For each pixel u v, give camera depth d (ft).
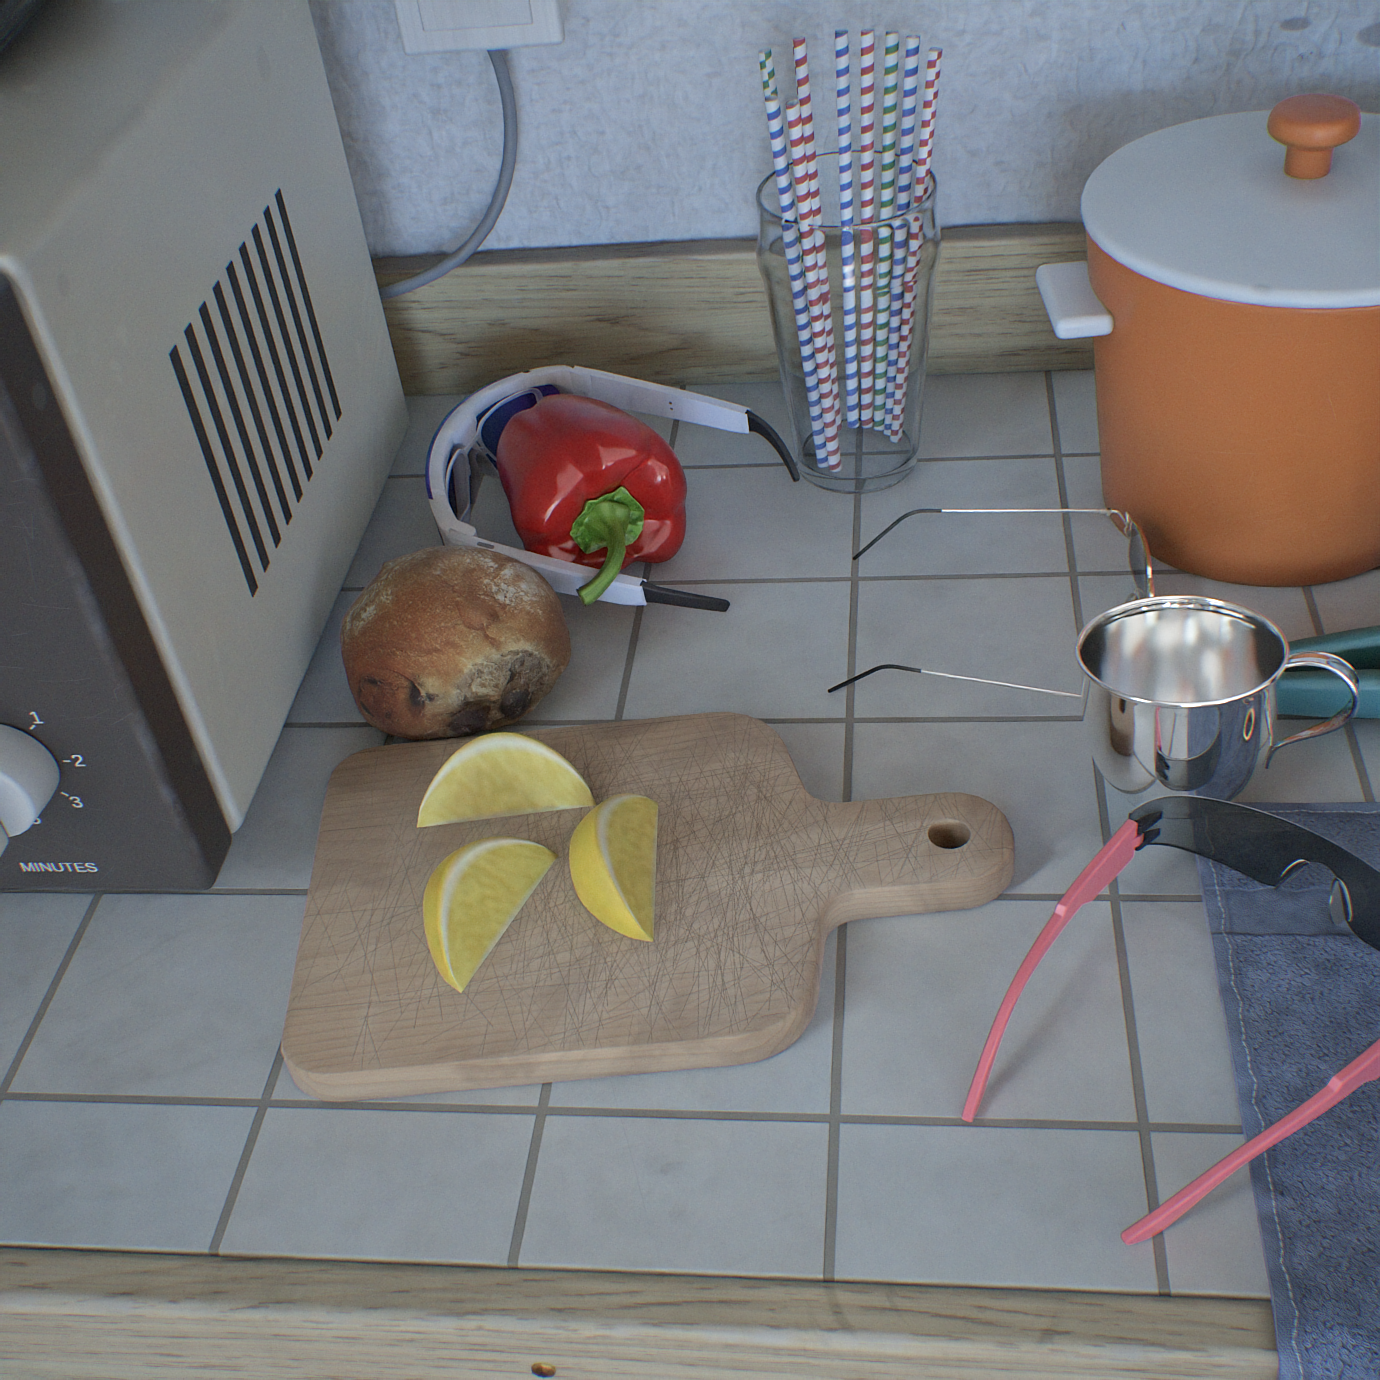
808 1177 1.769
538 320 2.997
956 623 2.451
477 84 2.796
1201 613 2.113
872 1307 1.646
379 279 2.977
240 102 2.215
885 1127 1.806
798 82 2.500
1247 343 2.142
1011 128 2.749
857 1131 1.806
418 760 2.257
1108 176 2.362
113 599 1.856
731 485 2.793
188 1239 1.792
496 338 3.031
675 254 2.892
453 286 2.970
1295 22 2.592
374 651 2.281
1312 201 2.183
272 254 2.318
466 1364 1.731
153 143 1.960
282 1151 1.866
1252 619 2.064
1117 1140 1.763
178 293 2.022
